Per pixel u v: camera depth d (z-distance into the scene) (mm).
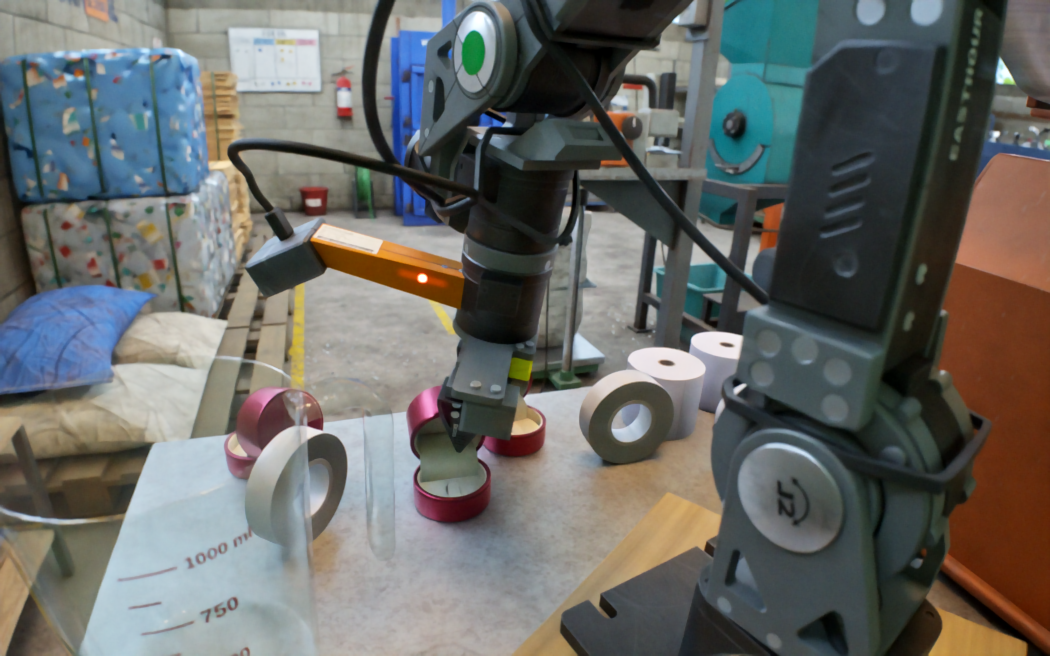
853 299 157
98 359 1437
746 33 2134
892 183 143
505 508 385
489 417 300
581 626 269
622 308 3119
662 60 6178
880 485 164
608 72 283
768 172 2165
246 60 4843
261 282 323
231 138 3452
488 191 296
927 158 137
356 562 333
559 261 2143
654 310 3108
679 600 286
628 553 330
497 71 256
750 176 2236
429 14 5234
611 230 5163
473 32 262
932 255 161
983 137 164
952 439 168
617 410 420
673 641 262
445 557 340
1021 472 280
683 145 1744
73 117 1862
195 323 2051
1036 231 282
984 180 323
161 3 4338
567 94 281
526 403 524
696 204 1783
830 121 153
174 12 4516
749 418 186
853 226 154
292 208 5447
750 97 2186
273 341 2187
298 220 5059
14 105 1789
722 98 2340
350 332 2642
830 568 169
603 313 3029
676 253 1830
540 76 263
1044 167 295
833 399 163
